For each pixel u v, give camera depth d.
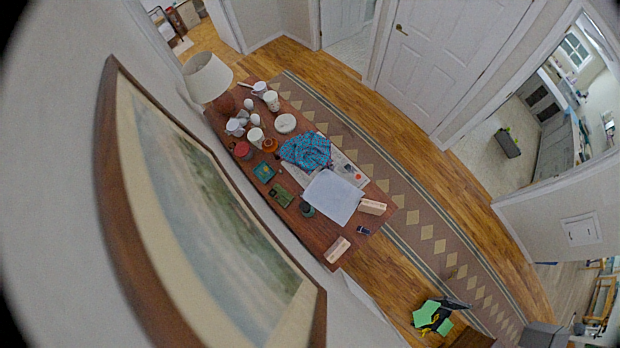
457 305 1.242
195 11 2.783
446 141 1.820
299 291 0.335
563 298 1.067
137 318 0.058
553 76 1.587
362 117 2.100
